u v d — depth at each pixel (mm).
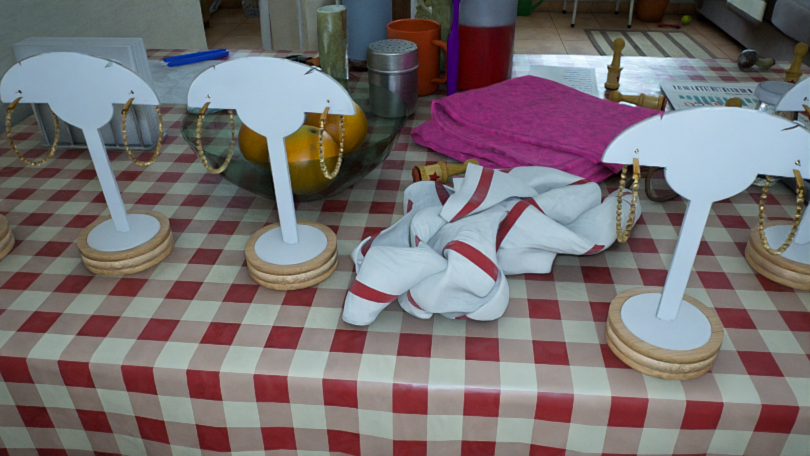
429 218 498
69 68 464
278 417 452
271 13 2453
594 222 526
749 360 440
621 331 436
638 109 758
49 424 485
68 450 501
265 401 444
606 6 4586
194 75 1002
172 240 571
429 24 912
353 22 969
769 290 508
